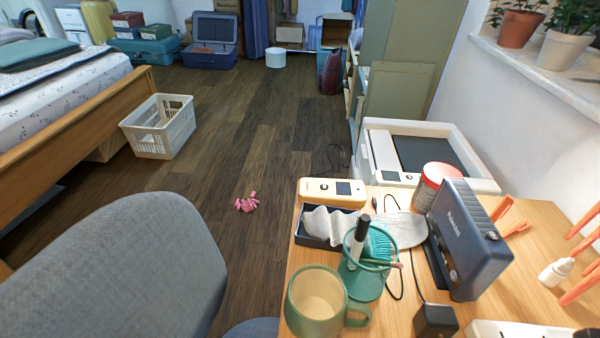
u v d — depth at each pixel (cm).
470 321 42.7
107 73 173.1
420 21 114.5
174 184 170.1
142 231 33.8
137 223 33.1
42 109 133.5
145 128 171.6
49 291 25.1
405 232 54.9
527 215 60.5
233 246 137.1
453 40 117.9
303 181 62.7
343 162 193.2
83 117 150.2
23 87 141.8
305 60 362.8
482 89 99.1
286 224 149.1
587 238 49.2
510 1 97.5
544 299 45.8
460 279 42.0
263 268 128.4
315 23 379.8
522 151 78.0
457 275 42.9
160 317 39.1
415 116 133.2
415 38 118.6
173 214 38.0
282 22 373.8
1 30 176.1
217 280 52.0
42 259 25.9
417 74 123.6
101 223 30.1
